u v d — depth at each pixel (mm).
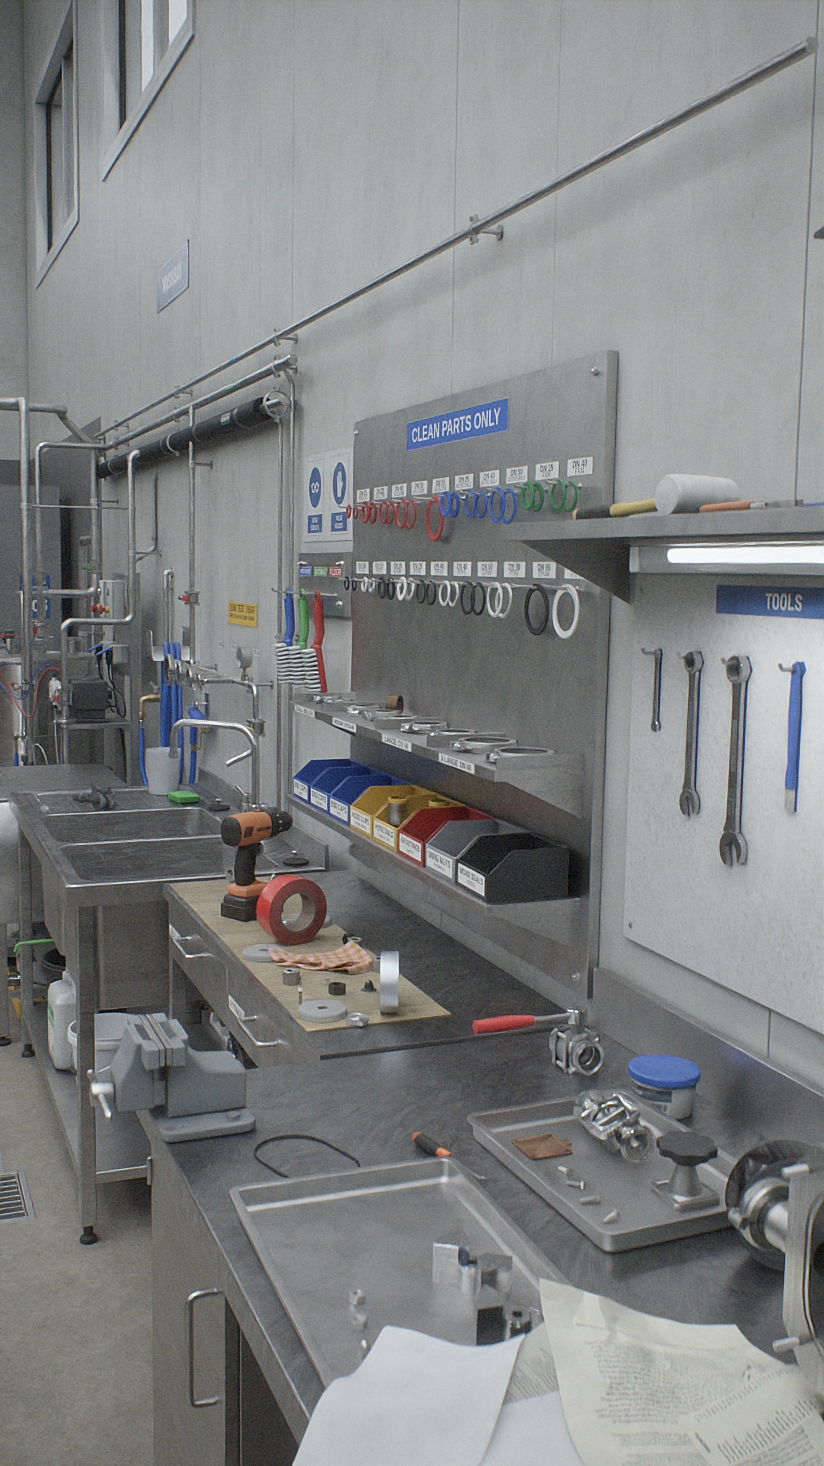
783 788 1760
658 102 2009
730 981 1882
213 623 4706
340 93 3324
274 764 4038
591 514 1968
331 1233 1514
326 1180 1600
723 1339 1319
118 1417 2610
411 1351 1259
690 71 1930
